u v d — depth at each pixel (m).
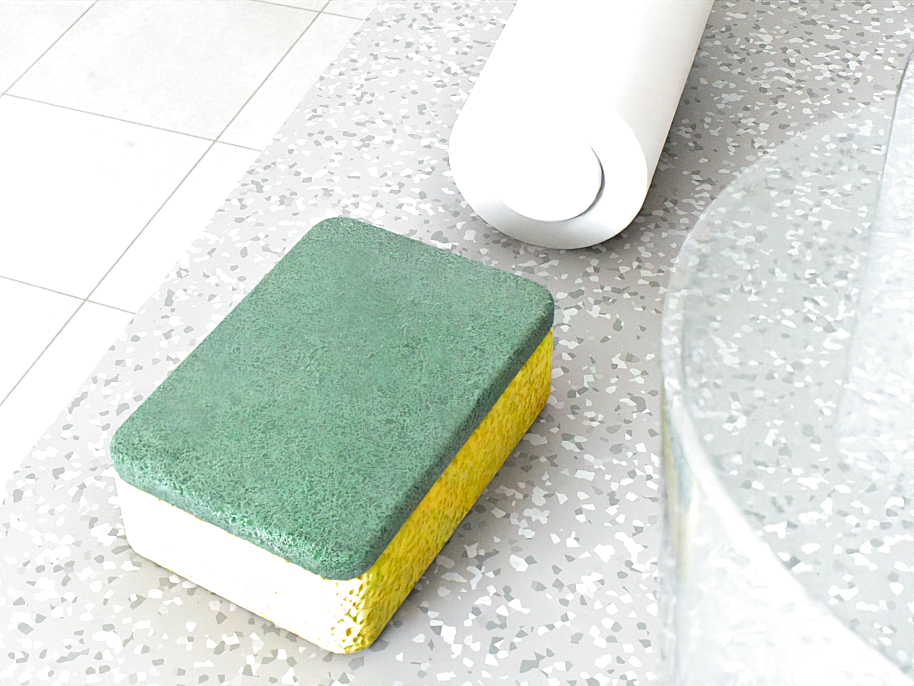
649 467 0.366
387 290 0.374
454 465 0.343
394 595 0.336
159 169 2.029
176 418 0.348
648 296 0.410
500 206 0.426
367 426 0.341
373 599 0.326
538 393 0.374
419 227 0.441
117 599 0.353
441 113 0.481
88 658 0.341
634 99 0.403
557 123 0.403
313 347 0.361
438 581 0.348
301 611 0.331
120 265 1.890
